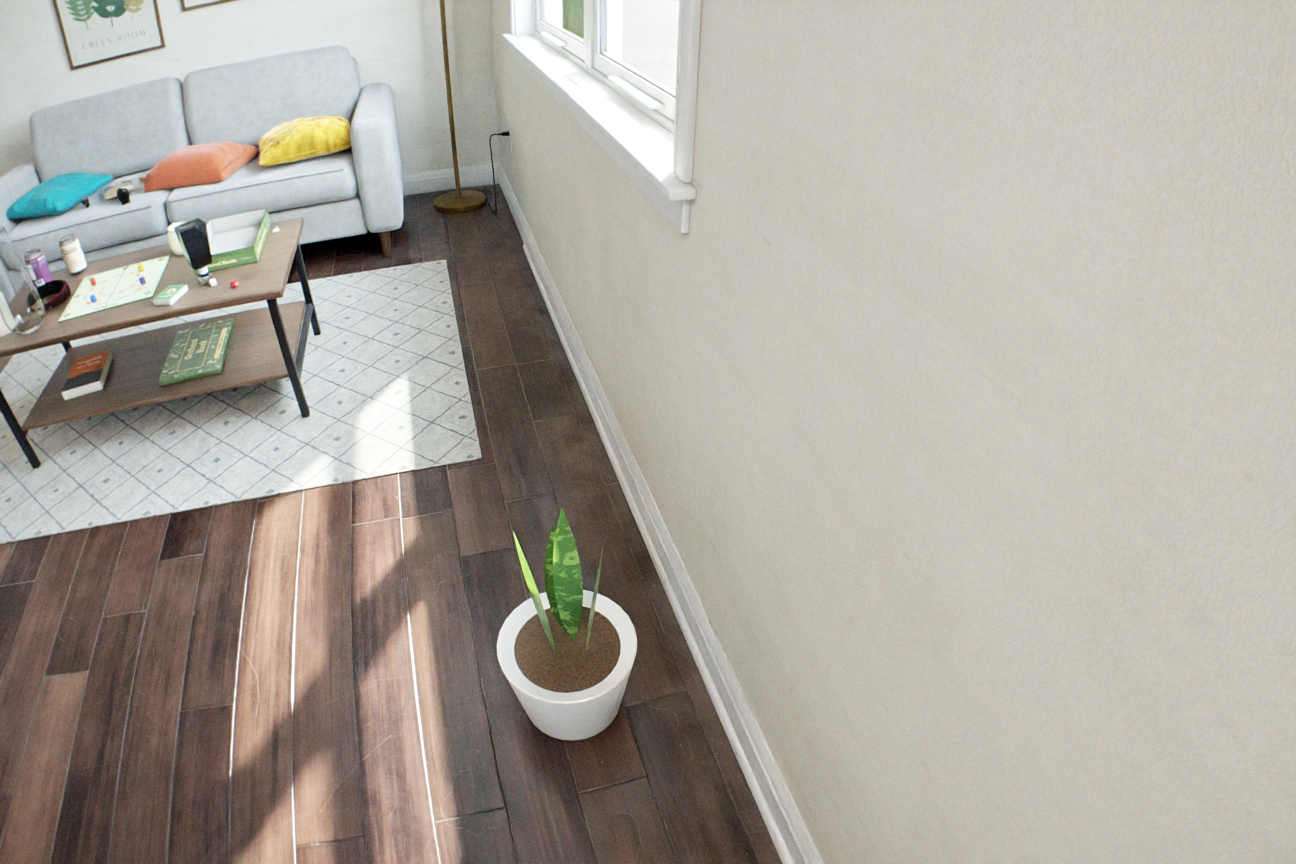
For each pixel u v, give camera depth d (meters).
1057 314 0.431
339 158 2.583
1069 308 0.419
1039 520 0.479
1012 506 0.506
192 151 2.383
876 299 0.637
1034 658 0.498
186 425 1.929
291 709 1.249
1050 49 0.379
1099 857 0.433
